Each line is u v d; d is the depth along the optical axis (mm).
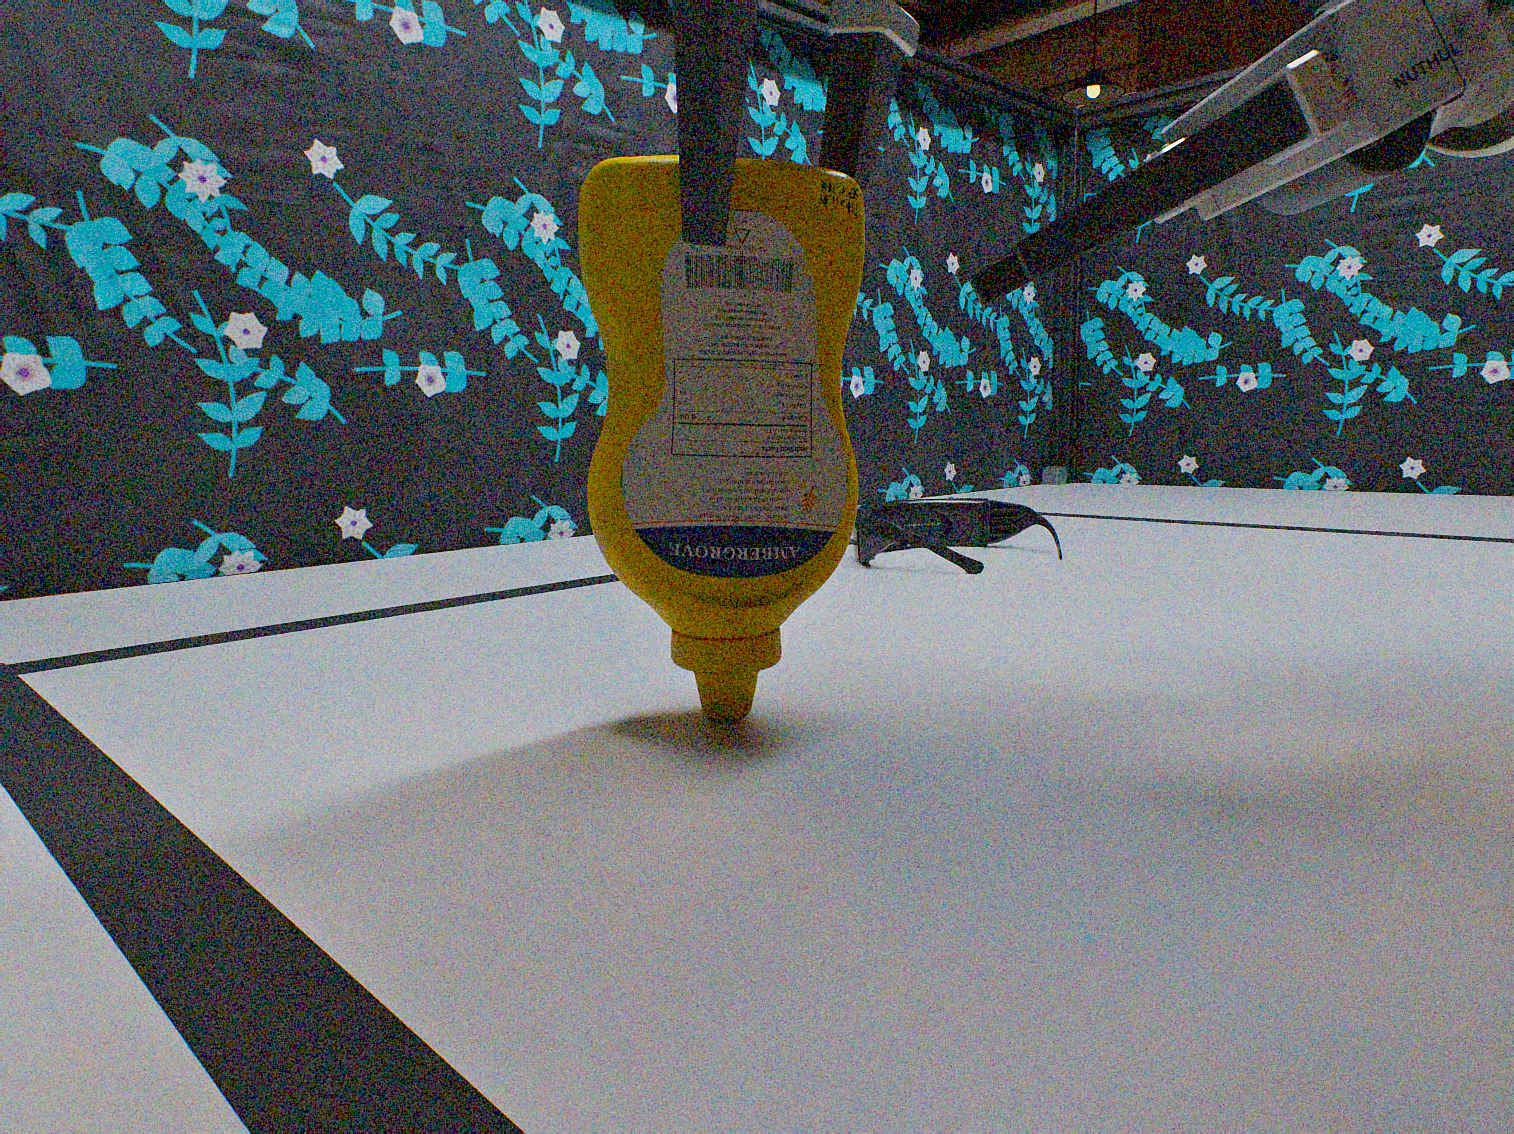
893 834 264
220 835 273
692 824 273
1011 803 284
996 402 1478
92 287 687
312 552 805
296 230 774
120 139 693
